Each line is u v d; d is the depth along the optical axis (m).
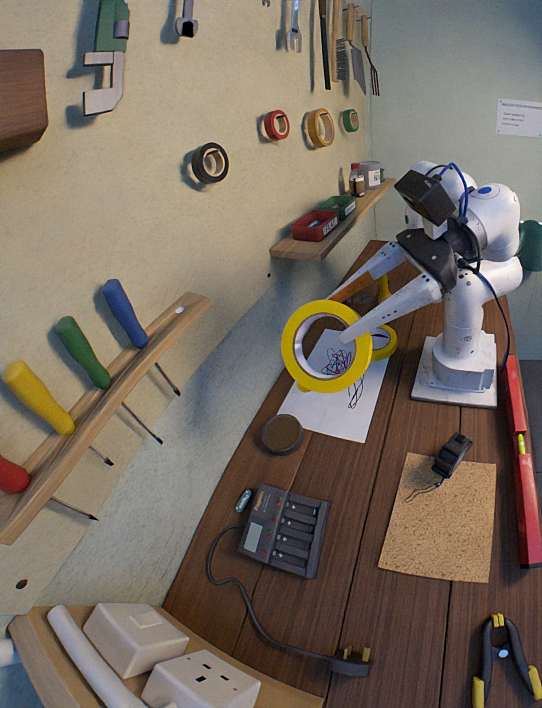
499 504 0.331
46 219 0.082
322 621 0.113
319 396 0.515
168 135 0.245
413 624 0.134
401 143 1.149
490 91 1.027
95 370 0.113
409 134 1.130
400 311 0.304
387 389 0.554
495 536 0.278
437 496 0.344
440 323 0.766
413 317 0.786
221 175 0.323
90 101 0.101
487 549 0.256
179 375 0.263
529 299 1.447
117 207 0.180
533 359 1.656
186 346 0.287
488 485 0.362
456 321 0.491
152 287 0.237
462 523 0.300
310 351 0.631
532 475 0.341
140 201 0.215
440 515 0.313
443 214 0.305
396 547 0.256
